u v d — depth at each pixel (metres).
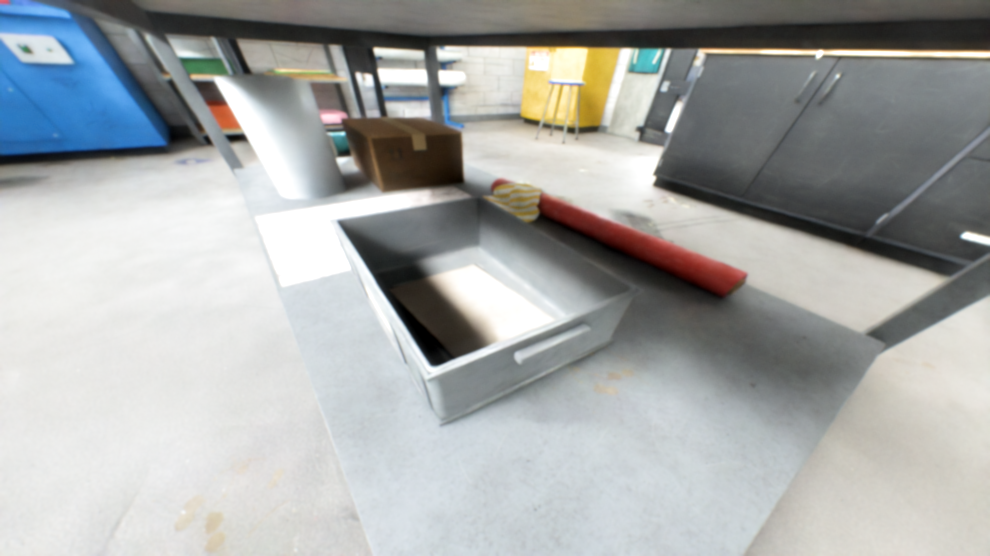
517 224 0.704
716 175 1.752
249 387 0.721
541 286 0.728
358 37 1.363
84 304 0.921
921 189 1.222
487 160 2.466
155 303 0.938
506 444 0.456
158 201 1.541
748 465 0.447
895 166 1.247
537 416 0.494
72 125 1.876
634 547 0.364
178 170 1.931
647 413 0.507
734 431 0.489
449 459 0.435
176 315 0.901
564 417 0.495
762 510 0.402
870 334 0.693
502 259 0.835
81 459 0.582
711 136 1.689
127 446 0.604
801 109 1.381
